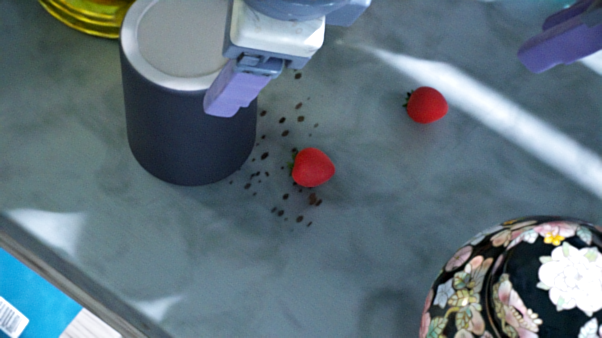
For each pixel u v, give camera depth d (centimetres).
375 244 93.7
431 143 97.5
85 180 95.0
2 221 94.7
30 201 94.1
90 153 96.0
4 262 156.8
